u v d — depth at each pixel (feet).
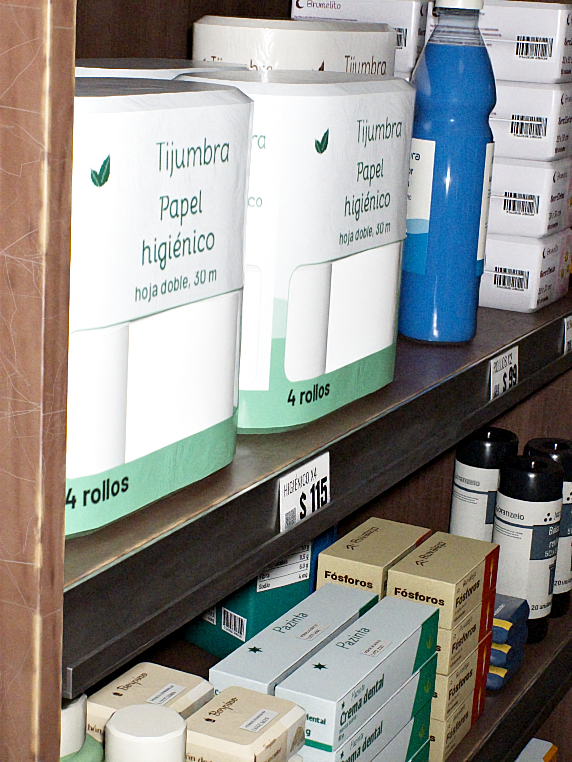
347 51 3.643
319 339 2.868
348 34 3.634
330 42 3.560
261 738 2.942
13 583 1.993
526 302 4.106
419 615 3.704
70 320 2.135
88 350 2.180
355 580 3.971
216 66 3.165
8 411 1.941
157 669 3.207
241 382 2.802
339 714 3.249
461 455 4.973
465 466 4.955
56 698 2.057
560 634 4.834
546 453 4.828
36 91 1.828
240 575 2.493
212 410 2.527
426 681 3.742
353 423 2.954
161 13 4.224
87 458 2.222
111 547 2.230
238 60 3.484
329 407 2.943
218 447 2.543
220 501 2.467
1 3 1.825
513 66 4.003
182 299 2.360
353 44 3.668
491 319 4.011
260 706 3.067
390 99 2.967
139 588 2.250
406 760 3.708
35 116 1.835
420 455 3.189
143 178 2.203
